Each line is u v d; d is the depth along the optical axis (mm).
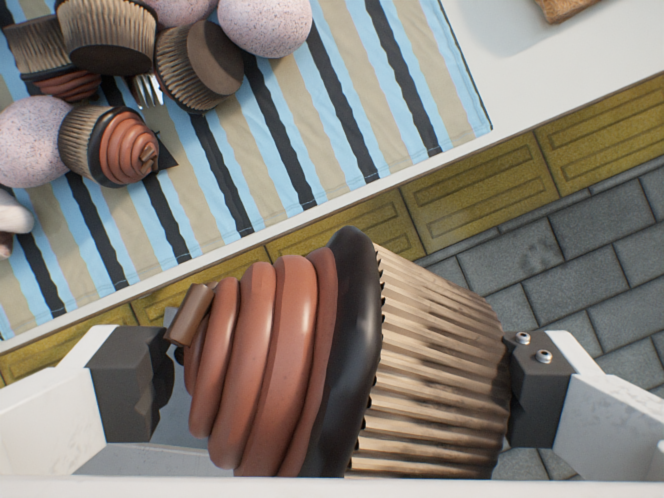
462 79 398
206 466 455
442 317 92
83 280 398
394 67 397
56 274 398
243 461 86
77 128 340
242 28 336
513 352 91
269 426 81
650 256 966
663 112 965
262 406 81
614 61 400
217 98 356
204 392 86
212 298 95
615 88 400
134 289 399
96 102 396
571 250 964
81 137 336
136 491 51
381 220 960
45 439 79
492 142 400
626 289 968
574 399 84
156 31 395
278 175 398
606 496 51
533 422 89
